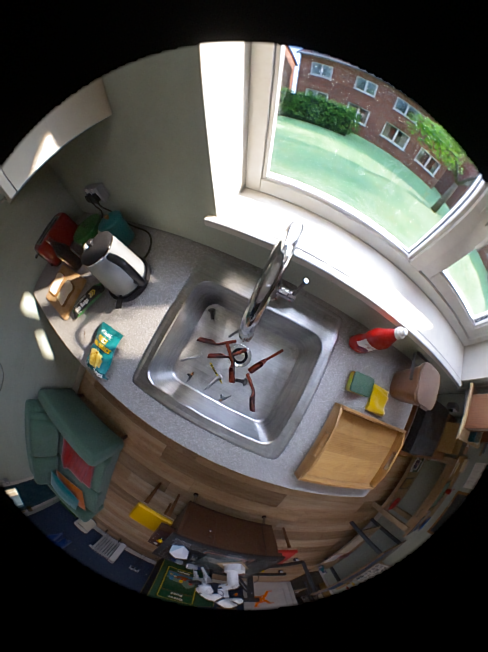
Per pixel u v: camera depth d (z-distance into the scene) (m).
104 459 0.783
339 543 0.759
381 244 0.385
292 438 0.457
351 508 0.982
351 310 0.512
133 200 0.480
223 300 0.663
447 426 0.538
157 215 0.532
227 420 0.522
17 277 0.424
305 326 0.532
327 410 0.475
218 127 0.194
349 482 0.392
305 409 0.474
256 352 0.686
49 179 0.304
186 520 0.707
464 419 0.196
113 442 0.966
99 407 1.277
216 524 0.766
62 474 0.665
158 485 1.069
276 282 0.193
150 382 0.491
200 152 0.241
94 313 0.542
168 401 0.479
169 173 0.321
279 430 0.478
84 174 0.347
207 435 0.460
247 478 1.166
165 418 0.469
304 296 0.553
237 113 0.187
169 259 0.588
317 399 0.484
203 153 0.242
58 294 0.532
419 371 0.353
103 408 1.278
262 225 0.423
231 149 0.278
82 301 0.500
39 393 0.724
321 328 0.531
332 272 0.393
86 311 0.545
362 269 0.399
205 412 0.501
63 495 0.442
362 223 0.376
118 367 0.500
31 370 0.682
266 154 0.324
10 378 0.449
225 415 0.558
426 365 0.342
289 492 1.116
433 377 0.331
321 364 0.506
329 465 0.420
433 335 0.357
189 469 1.180
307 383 0.495
